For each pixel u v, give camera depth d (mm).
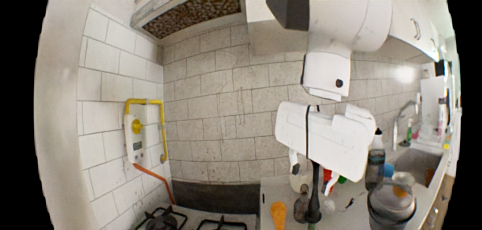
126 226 310
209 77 711
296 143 241
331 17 98
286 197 554
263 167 681
